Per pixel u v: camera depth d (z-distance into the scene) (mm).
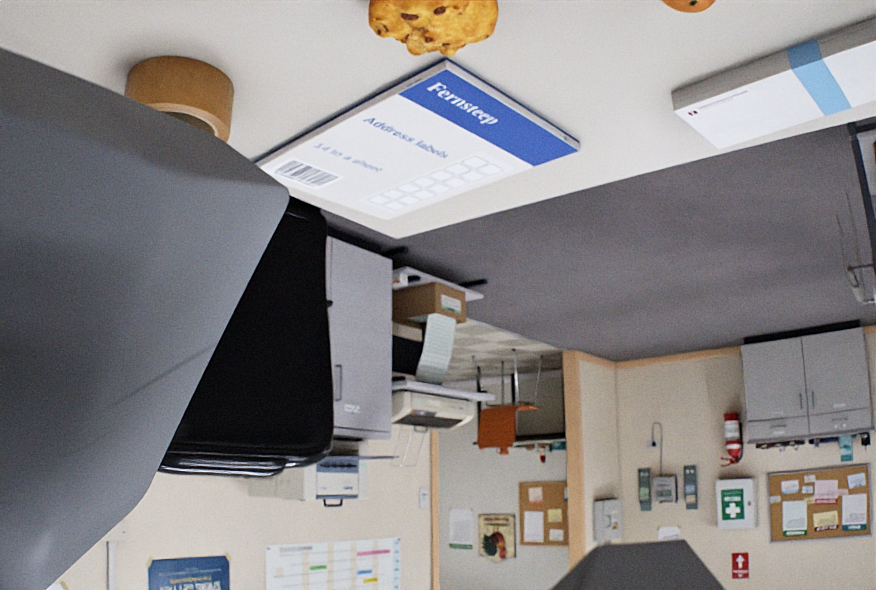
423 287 3641
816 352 5225
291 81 647
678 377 6330
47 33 547
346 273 3092
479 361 6573
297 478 2822
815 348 5236
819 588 5146
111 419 78
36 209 52
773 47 578
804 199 2811
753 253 3522
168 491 2799
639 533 6247
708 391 6130
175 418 100
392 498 3906
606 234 3257
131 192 58
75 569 2398
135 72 602
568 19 557
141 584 2609
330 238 3044
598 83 652
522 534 6965
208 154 72
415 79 635
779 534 5462
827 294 4346
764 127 680
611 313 4780
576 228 3181
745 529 5664
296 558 3278
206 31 566
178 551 2780
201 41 579
